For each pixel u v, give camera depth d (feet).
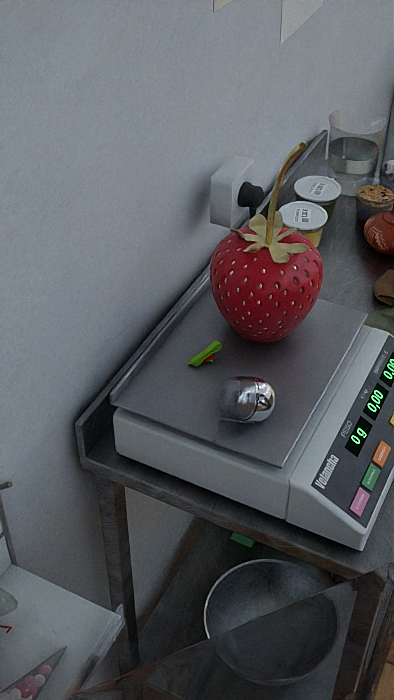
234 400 3.525
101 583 4.928
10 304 3.165
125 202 3.743
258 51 4.595
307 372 3.909
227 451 3.640
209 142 4.375
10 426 3.439
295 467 3.581
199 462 3.712
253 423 3.666
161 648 5.523
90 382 3.982
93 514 4.503
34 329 3.376
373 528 3.709
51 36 2.881
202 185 4.467
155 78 3.640
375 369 4.047
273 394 3.591
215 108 4.311
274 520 3.740
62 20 2.909
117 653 5.303
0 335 3.168
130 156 3.654
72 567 4.467
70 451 4.015
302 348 4.034
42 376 3.551
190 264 4.655
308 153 5.763
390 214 5.137
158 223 4.120
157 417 3.691
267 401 3.561
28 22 2.746
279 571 5.669
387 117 7.979
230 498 3.781
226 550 6.098
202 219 4.612
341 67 6.108
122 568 4.611
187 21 3.743
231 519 3.751
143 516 5.229
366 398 3.917
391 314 4.817
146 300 4.272
